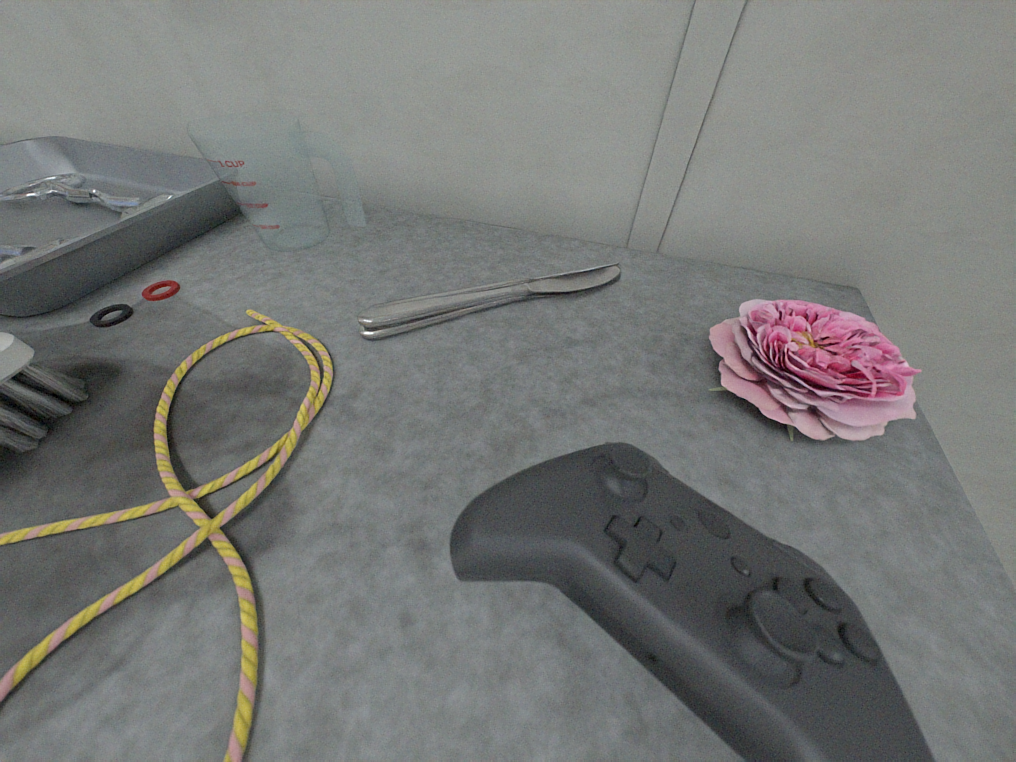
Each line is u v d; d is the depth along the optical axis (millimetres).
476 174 329
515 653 133
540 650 134
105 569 151
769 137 243
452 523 164
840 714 93
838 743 88
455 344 243
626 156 279
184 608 142
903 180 237
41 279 246
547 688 127
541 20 238
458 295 255
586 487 137
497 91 276
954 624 140
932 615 142
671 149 264
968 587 149
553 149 293
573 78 255
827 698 95
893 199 246
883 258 272
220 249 323
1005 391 314
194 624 138
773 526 164
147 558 154
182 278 293
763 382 198
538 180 314
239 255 317
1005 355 293
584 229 333
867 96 215
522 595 146
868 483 179
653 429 199
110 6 327
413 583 148
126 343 241
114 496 172
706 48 221
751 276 300
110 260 279
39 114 459
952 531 164
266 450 183
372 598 144
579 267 308
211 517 165
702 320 262
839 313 206
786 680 98
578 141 282
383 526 163
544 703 124
